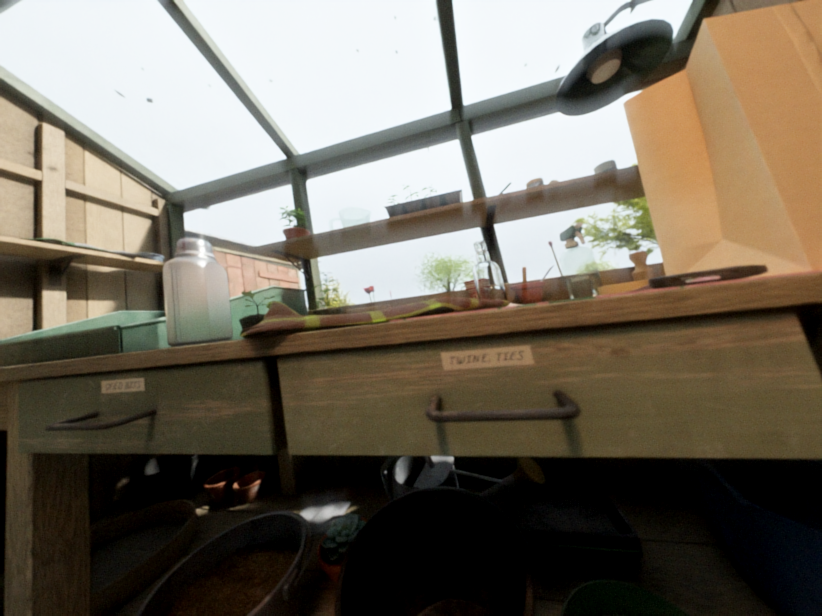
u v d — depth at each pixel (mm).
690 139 291
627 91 481
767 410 158
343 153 941
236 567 439
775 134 222
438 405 191
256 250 766
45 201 784
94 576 545
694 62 273
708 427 164
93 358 294
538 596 418
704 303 164
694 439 165
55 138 835
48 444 310
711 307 163
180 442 263
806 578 314
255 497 748
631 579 427
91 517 754
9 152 757
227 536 469
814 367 155
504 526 388
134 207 1004
